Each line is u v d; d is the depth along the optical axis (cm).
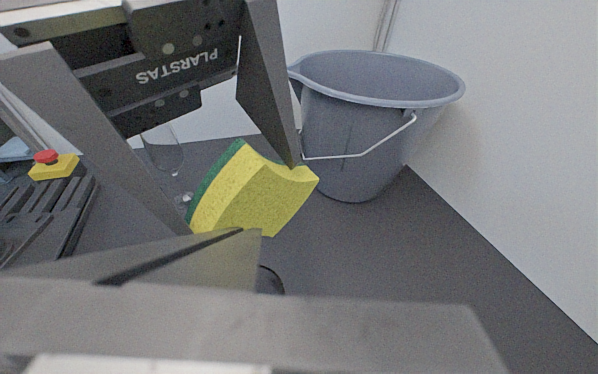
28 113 53.7
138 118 13.0
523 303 38.4
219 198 12.6
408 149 40.5
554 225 36.9
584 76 31.1
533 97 36.6
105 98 10.8
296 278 40.1
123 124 12.5
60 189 49.5
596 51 29.8
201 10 9.9
